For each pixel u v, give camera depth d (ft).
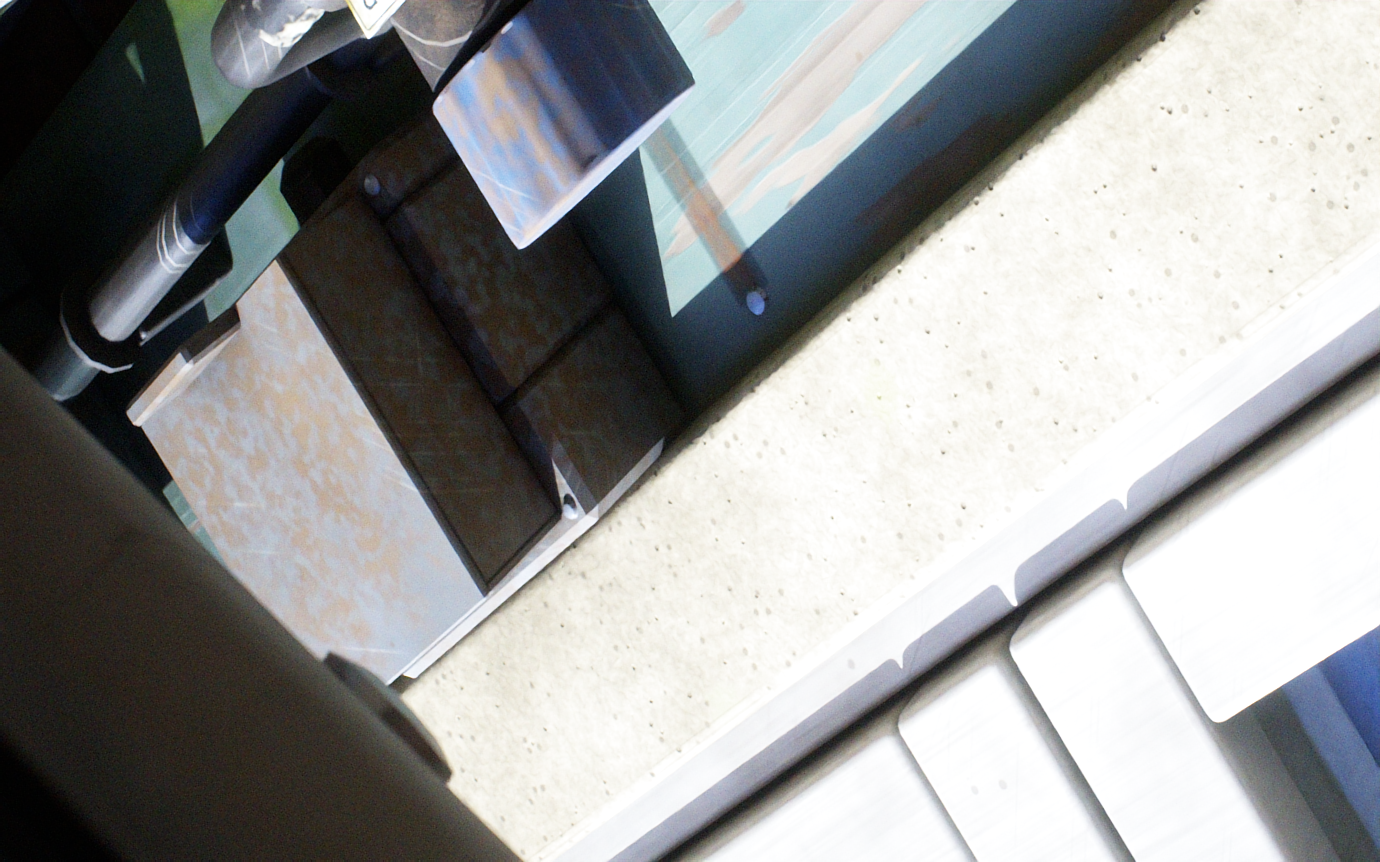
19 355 2.839
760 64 2.451
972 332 2.354
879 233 2.450
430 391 2.463
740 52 2.457
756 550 2.571
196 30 2.799
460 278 2.494
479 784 2.889
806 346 2.456
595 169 1.904
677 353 2.623
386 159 2.486
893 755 2.974
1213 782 2.765
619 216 2.599
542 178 1.913
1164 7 2.224
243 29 2.087
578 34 1.907
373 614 2.499
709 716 2.680
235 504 2.542
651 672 2.699
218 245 2.890
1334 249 2.147
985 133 2.355
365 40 2.430
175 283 2.830
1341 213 2.133
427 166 2.519
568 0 1.908
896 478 2.454
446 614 2.448
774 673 2.615
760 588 2.585
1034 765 2.877
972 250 2.324
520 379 2.502
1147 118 2.191
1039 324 2.316
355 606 2.507
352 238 2.468
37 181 3.009
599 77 1.908
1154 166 2.204
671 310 2.608
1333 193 2.130
